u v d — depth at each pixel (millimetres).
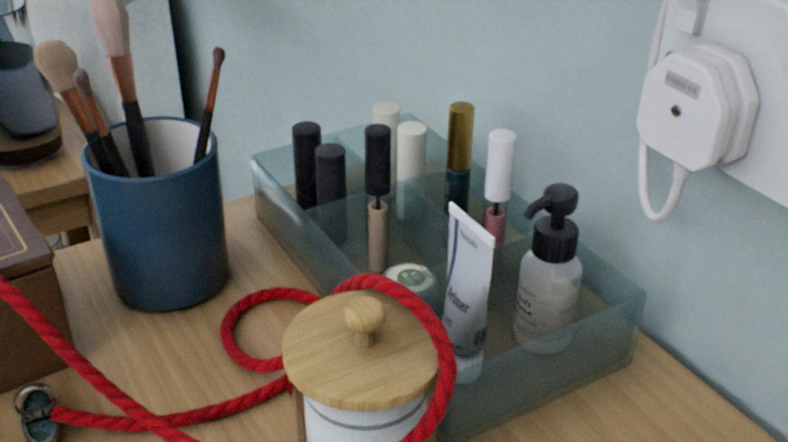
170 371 502
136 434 463
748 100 386
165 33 1177
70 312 544
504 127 627
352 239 611
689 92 391
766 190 401
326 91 882
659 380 499
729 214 469
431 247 604
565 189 464
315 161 567
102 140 469
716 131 385
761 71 386
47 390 489
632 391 492
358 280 419
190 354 514
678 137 405
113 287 551
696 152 398
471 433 465
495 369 505
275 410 478
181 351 516
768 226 449
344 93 846
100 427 458
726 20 394
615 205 547
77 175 1177
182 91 1356
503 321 540
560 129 573
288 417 473
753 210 454
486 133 650
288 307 549
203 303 552
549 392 490
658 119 412
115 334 528
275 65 984
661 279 529
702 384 497
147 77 1194
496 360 511
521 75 593
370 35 766
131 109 529
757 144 398
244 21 1030
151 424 432
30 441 447
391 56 743
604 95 527
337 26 818
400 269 539
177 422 462
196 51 1232
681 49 421
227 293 560
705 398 488
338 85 853
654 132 417
